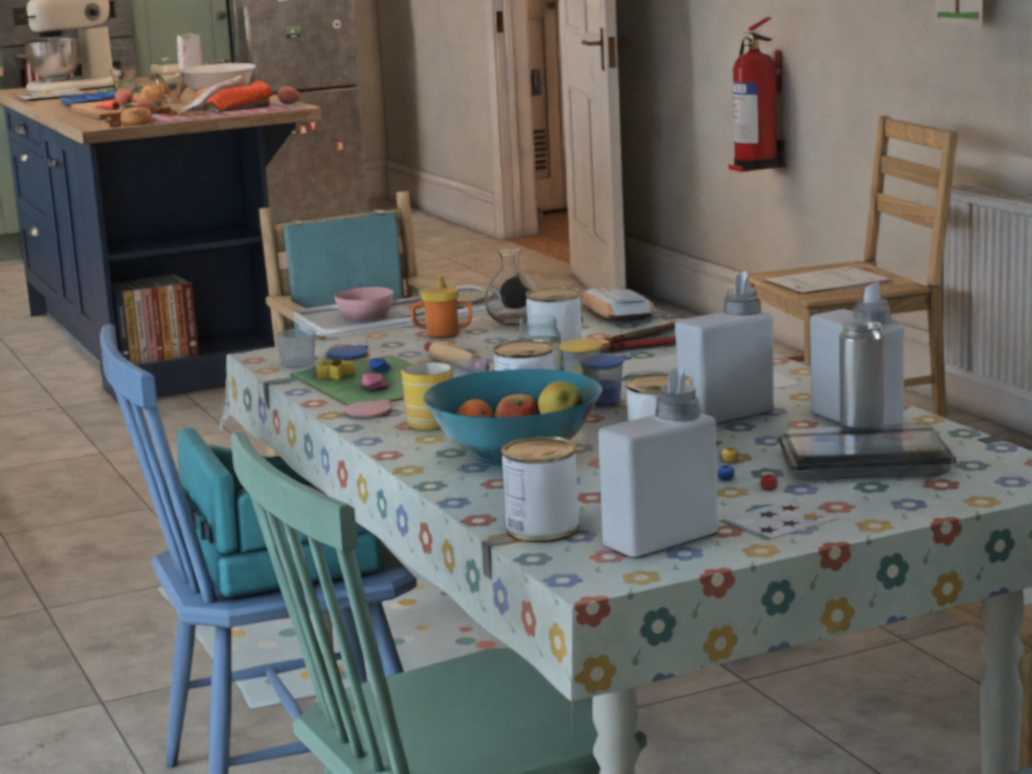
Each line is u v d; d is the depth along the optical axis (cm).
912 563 250.9
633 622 234.1
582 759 255.2
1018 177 524.4
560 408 287.9
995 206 517.6
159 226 631.1
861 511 257.8
